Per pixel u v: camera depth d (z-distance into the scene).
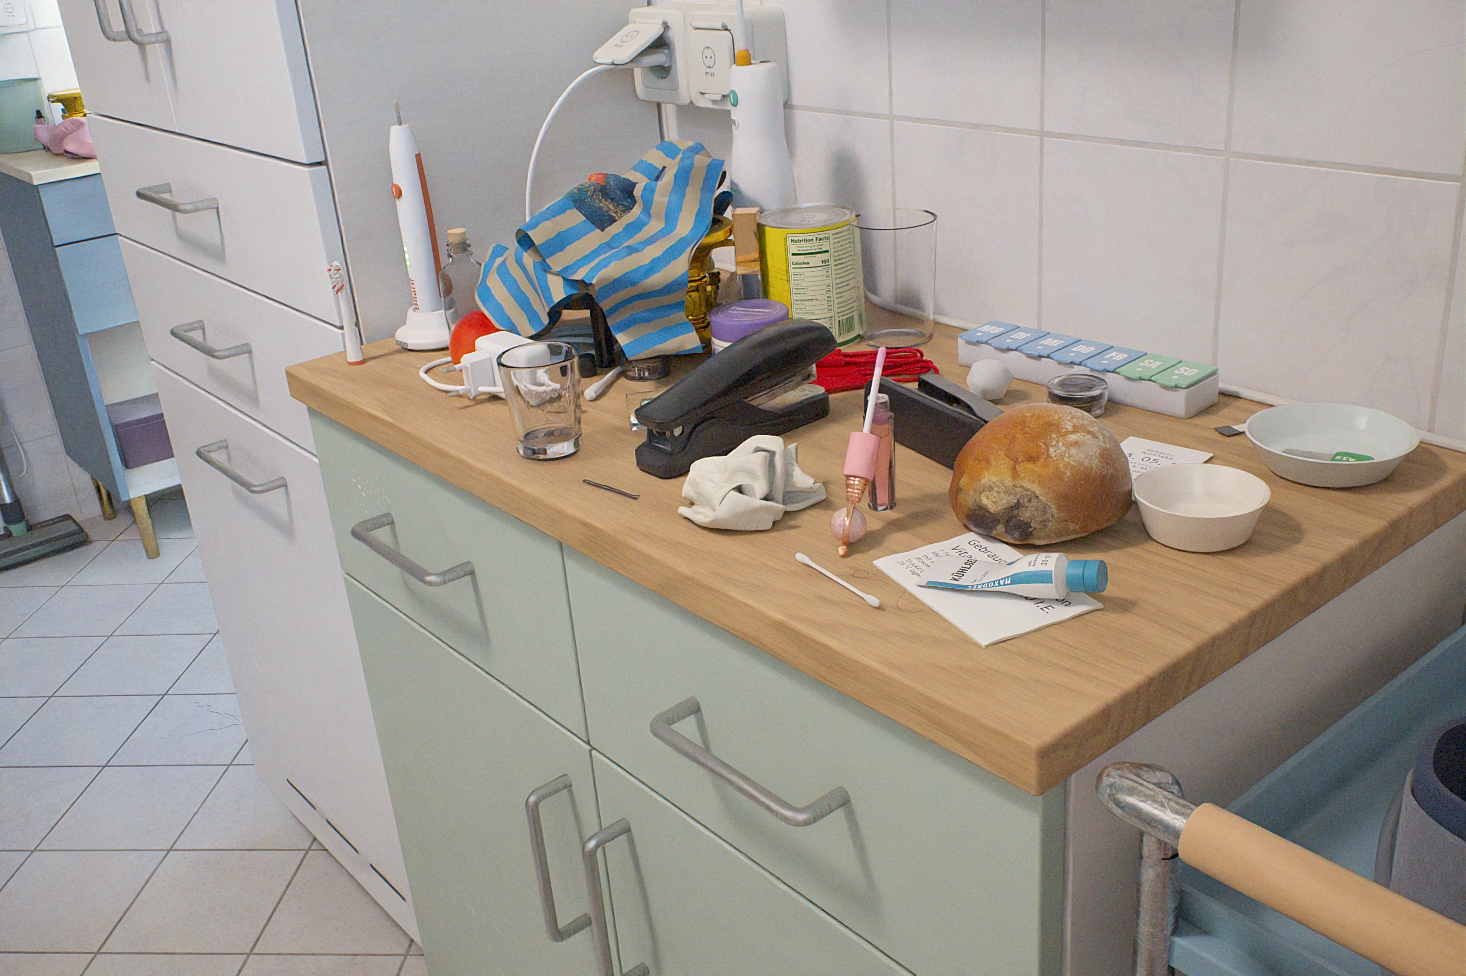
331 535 1.406
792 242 1.078
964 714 0.640
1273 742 0.764
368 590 1.232
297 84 1.142
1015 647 0.685
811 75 1.197
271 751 1.859
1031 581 0.712
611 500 0.881
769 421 0.947
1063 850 0.657
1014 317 1.108
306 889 1.890
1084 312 1.053
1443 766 0.600
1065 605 0.714
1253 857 0.513
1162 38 0.931
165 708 2.345
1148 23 0.935
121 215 1.614
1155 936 0.632
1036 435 0.773
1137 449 0.887
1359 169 0.857
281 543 1.540
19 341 2.930
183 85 1.326
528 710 1.042
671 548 0.813
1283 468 0.823
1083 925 0.685
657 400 0.909
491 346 1.052
